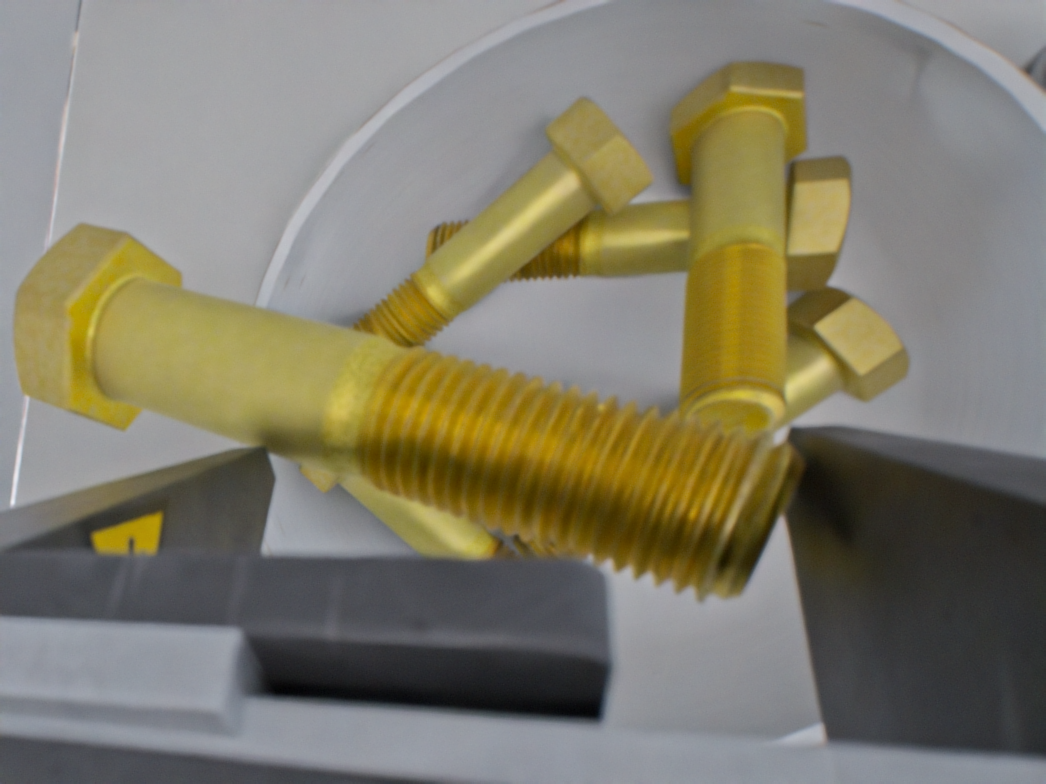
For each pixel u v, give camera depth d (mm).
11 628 69
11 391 484
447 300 340
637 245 326
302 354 155
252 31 428
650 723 333
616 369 368
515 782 55
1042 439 278
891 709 96
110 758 65
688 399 257
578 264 340
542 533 138
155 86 451
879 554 100
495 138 354
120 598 68
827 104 305
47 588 71
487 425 137
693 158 309
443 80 322
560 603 56
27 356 185
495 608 57
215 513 140
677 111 313
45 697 65
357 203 360
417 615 59
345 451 154
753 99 292
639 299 362
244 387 160
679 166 320
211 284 448
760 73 293
